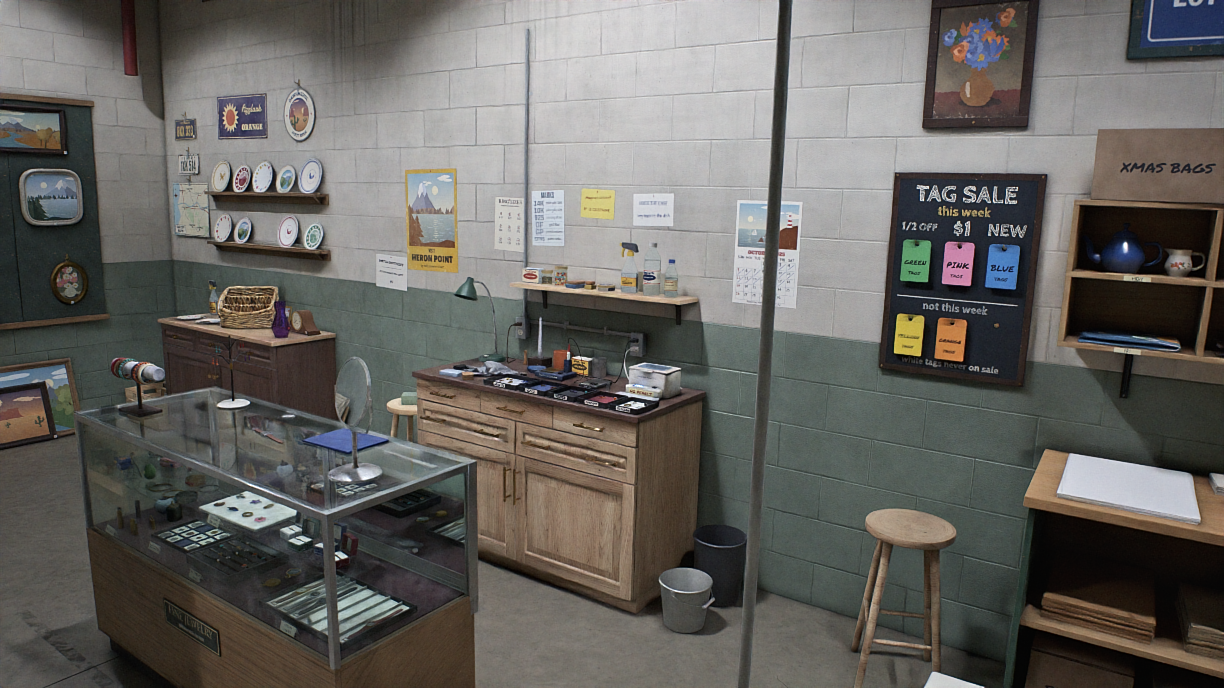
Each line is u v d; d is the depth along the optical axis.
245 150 5.475
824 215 3.252
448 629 2.423
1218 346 2.358
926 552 2.959
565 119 3.914
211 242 5.721
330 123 4.921
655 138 3.646
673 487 3.546
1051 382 2.859
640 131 3.685
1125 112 2.617
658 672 2.983
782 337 3.428
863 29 3.062
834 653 3.136
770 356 1.047
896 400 3.188
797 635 3.266
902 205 3.055
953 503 3.114
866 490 3.308
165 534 2.818
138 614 2.727
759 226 3.418
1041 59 2.736
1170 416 2.661
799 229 3.319
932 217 2.999
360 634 2.196
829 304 3.292
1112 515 2.273
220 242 5.652
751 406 3.556
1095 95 2.659
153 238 6.092
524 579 3.695
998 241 2.880
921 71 2.965
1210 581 2.641
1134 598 2.480
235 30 5.365
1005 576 3.037
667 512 3.528
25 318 5.403
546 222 4.065
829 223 3.245
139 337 6.095
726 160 3.463
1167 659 2.266
